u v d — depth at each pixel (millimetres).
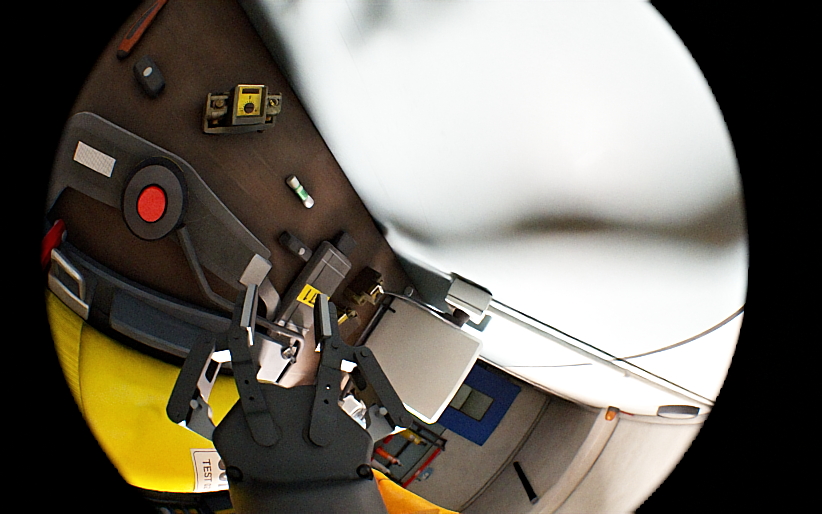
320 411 85
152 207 95
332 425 80
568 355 445
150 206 93
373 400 113
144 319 105
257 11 101
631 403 439
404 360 544
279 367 327
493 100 118
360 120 213
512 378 2758
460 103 136
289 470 56
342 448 77
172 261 165
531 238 213
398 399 112
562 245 187
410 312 605
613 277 159
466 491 1919
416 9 81
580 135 95
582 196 129
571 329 318
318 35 126
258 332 277
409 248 479
